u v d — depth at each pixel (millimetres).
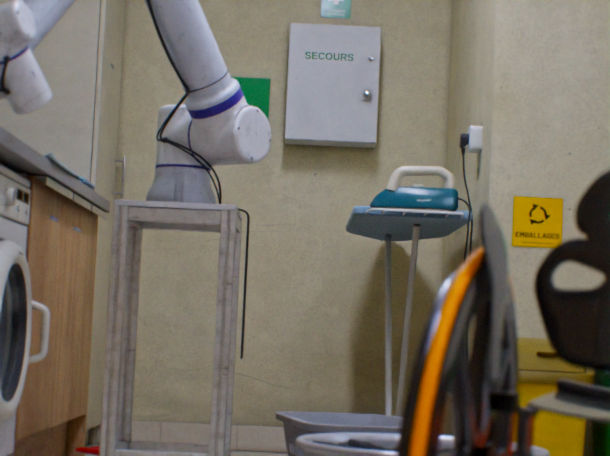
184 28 3552
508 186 4124
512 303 2070
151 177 5421
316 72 5304
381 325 5388
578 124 4140
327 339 5382
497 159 4130
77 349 4553
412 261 4552
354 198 5423
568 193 4124
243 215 5414
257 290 5393
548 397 2028
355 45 5313
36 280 3793
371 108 5296
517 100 4143
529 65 4151
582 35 4159
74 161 4905
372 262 5406
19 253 3360
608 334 1853
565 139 4136
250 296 5391
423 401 1653
